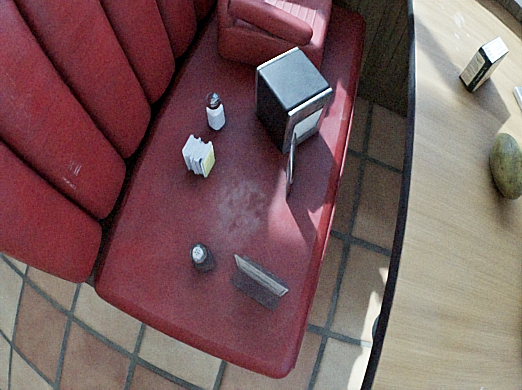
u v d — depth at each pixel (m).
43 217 0.412
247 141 0.717
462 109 0.429
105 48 0.464
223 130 0.724
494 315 0.327
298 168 0.701
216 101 0.640
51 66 0.364
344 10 0.878
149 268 0.622
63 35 0.359
